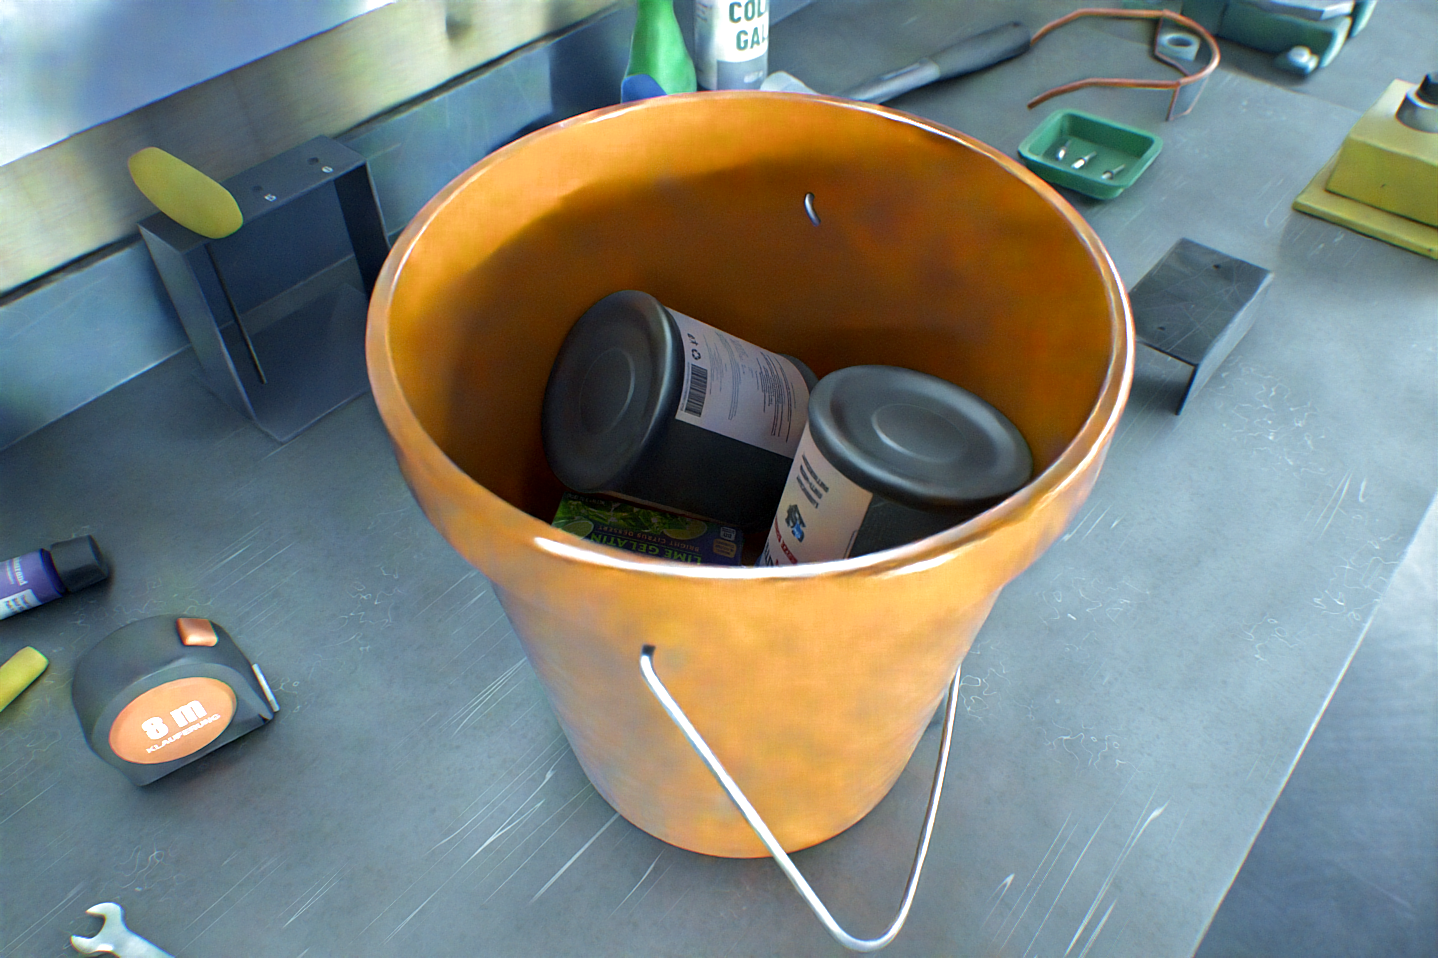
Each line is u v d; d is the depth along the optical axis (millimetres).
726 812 469
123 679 511
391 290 381
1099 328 380
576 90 976
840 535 414
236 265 794
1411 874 1465
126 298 740
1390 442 722
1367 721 1624
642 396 454
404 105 853
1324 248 871
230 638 565
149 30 651
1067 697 590
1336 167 892
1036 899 515
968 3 1183
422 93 870
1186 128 1000
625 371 466
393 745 572
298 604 635
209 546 665
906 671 386
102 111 652
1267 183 937
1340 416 739
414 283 400
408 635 620
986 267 456
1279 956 1393
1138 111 1022
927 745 571
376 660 608
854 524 408
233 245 784
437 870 526
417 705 589
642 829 532
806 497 424
